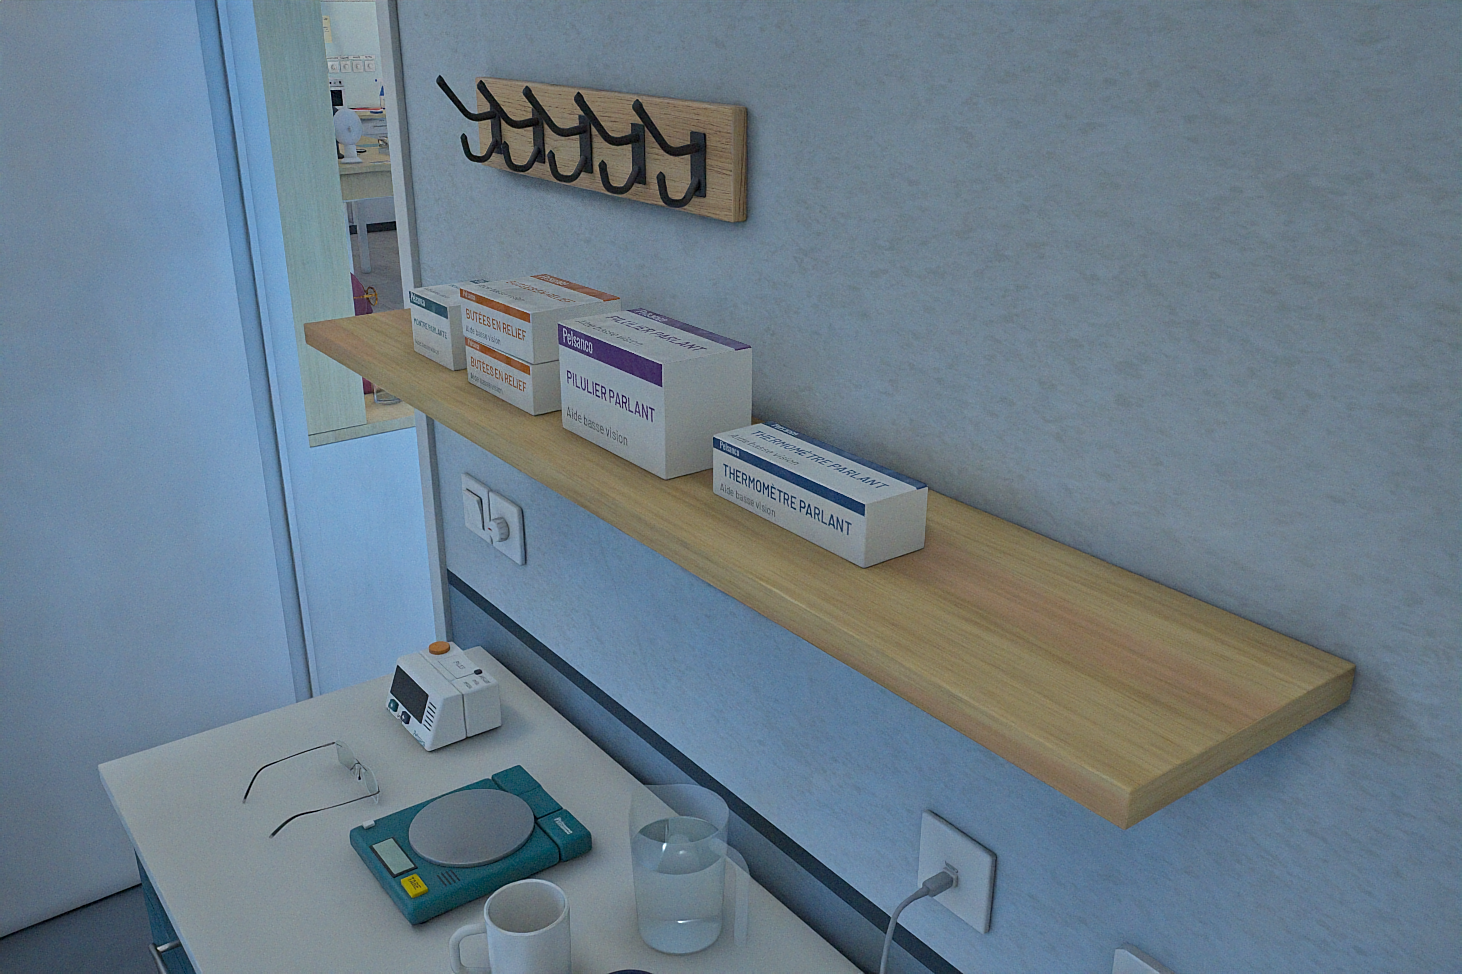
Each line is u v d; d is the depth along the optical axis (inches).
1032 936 41.58
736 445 38.47
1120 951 38.00
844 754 47.76
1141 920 37.58
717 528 37.46
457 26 59.75
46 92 86.27
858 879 48.85
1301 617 31.13
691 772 57.59
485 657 72.10
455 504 72.97
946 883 43.18
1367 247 27.83
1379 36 26.66
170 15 89.66
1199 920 35.81
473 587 73.57
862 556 34.75
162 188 92.63
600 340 42.40
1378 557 29.21
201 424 99.41
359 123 273.83
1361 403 28.72
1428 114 26.22
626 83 49.50
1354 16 26.97
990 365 37.50
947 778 43.26
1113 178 32.66
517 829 55.04
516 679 69.82
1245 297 30.44
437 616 78.03
